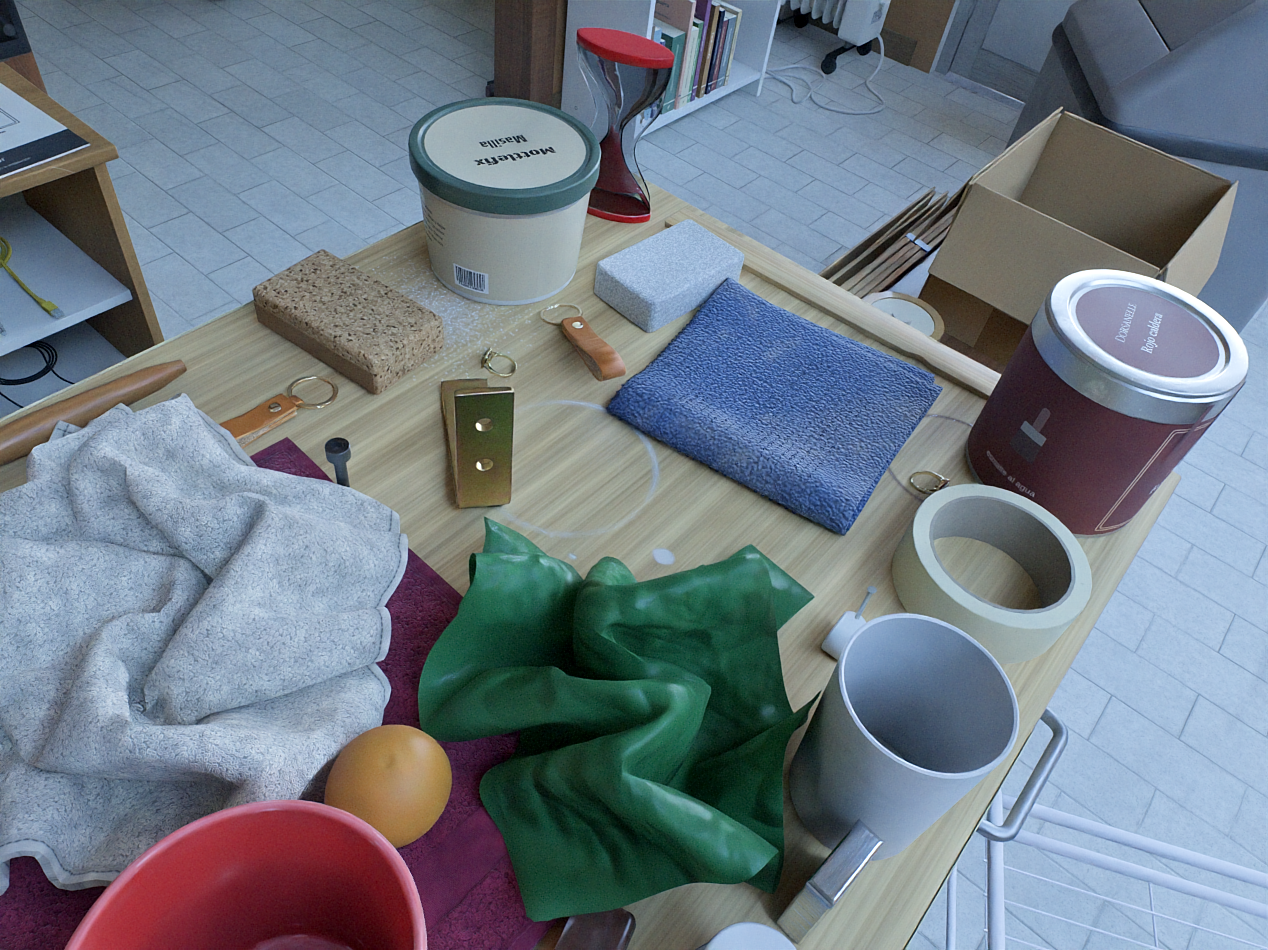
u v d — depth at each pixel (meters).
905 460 0.596
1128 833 0.831
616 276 0.648
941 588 0.484
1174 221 1.131
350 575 0.458
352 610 0.460
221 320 0.613
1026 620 0.476
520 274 0.634
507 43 2.175
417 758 0.373
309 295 0.596
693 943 0.389
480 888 0.389
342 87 2.346
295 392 0.577
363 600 0.465
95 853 0.372
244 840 0.314
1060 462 0.530
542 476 0.553
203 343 0.597
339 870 0.327
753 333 0.650
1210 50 1.179
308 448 0.547
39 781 0.378
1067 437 0.519
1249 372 1.961
